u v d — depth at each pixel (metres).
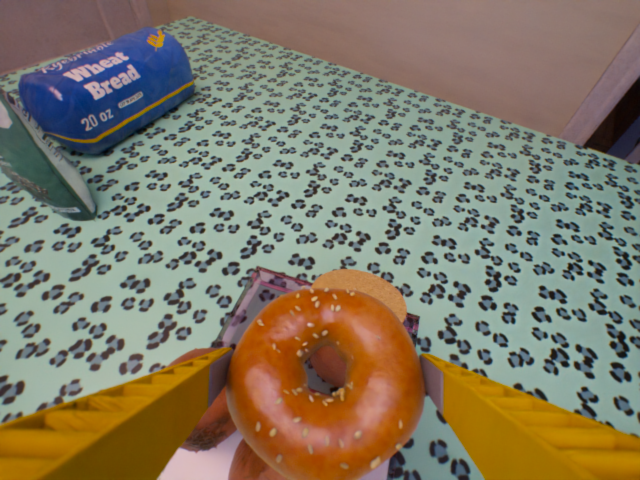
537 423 0.085
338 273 0.286
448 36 0.837
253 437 0.124
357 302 0.154
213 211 0.431
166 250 0.387
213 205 0.438
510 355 0.324
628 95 2.172
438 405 0.127
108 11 1.214
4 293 0.341
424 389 0.137
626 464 0.064
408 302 0.357
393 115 0.611
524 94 0.819
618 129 2.021
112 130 0.481
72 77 0.430
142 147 0.512
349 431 0.122
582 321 0.353
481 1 0.753
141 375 0.296
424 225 0.433
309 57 0.761
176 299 0.346
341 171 0.497
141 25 1.319
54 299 0.340
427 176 0.499
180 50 0.543
